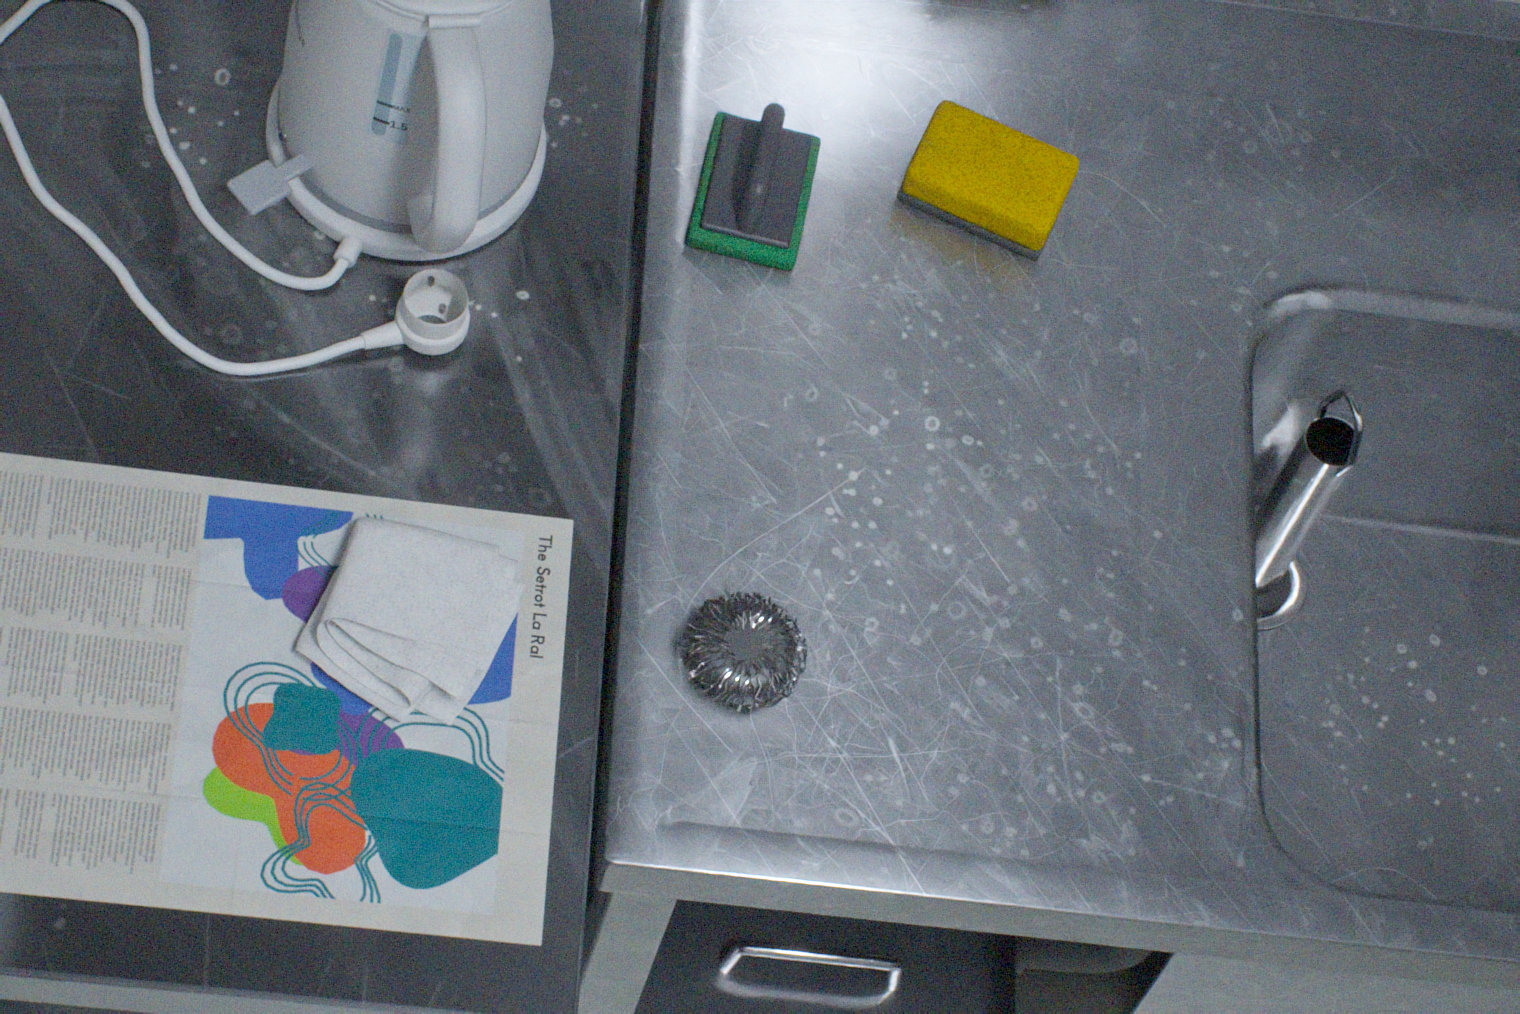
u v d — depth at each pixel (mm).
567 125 2348
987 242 2396
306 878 2089
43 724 2106
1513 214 2473
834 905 2195
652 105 2406
